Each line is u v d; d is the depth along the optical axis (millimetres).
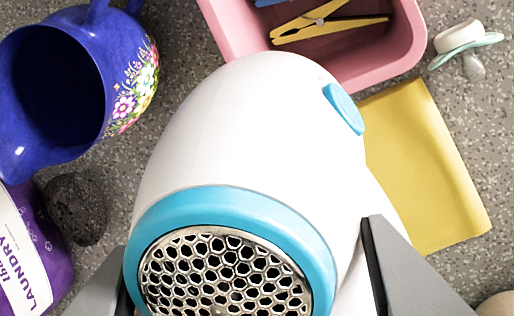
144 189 162
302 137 162
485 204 528
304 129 164
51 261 615
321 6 487
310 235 147
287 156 156
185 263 151
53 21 469
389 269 153
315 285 149
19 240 585
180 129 168
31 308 578
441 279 147
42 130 513
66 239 646
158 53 530
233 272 145
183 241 146
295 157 156
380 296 150
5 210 582
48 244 618
